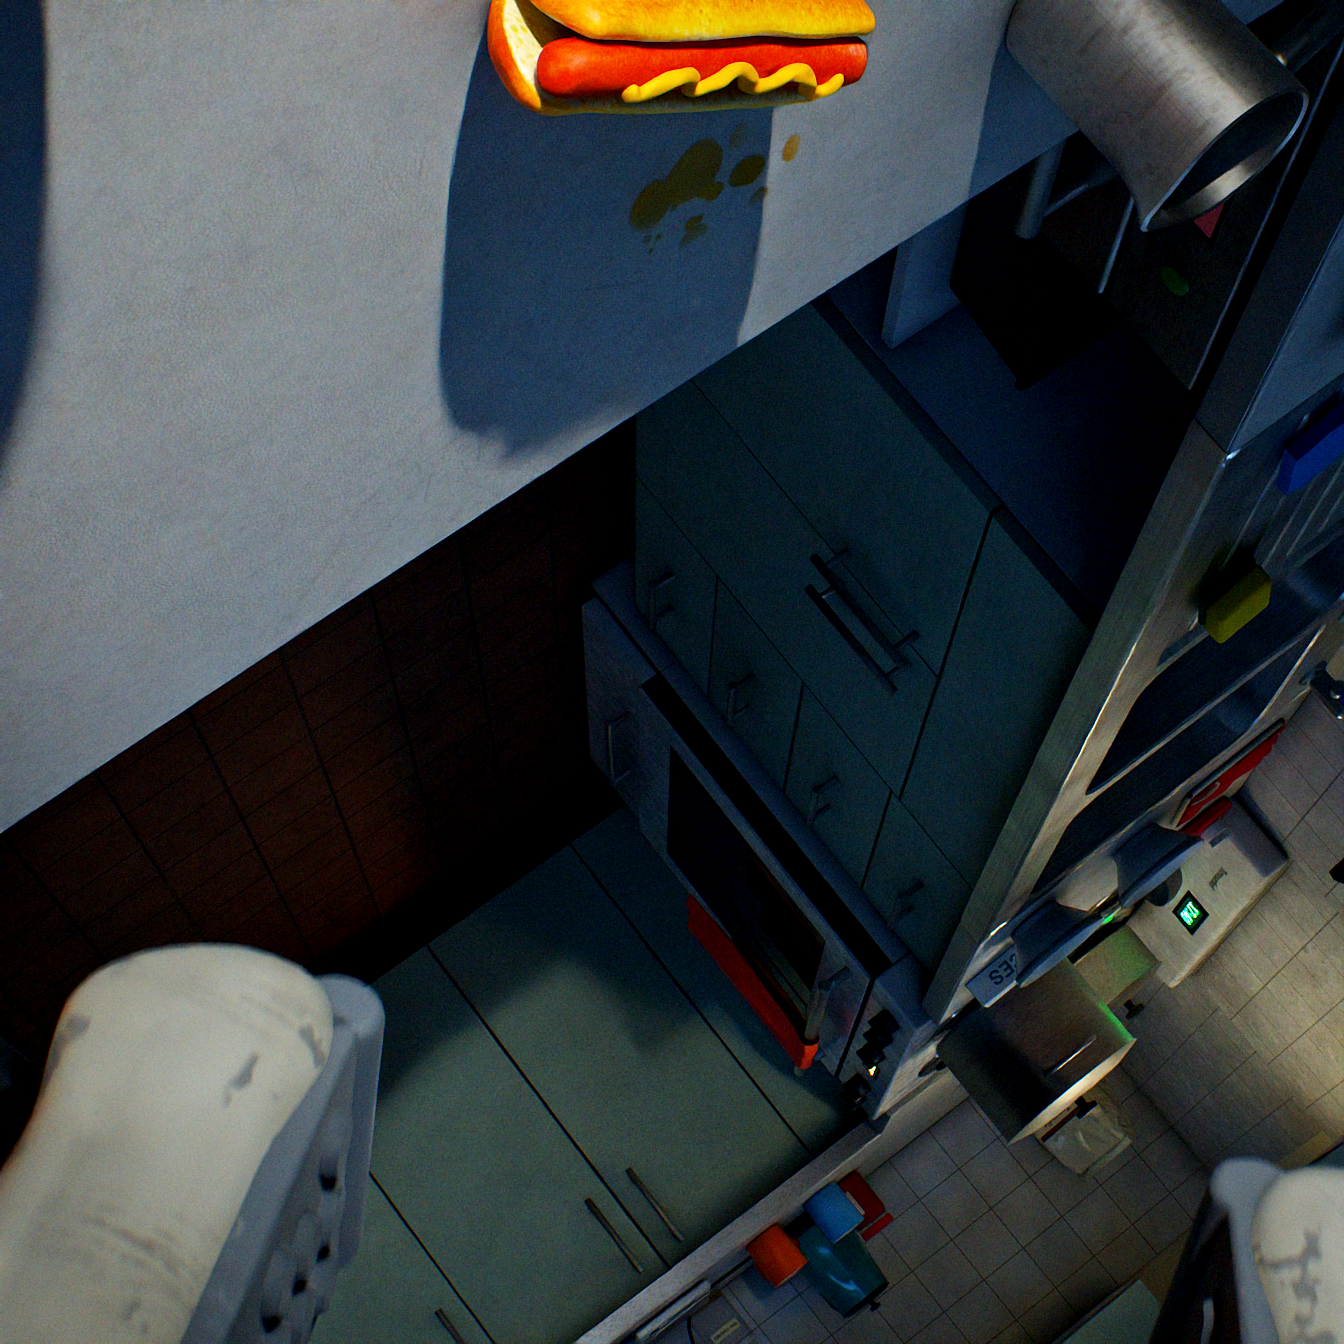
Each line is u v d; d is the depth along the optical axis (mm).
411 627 3638
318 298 779
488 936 4666
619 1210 4488
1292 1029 4315
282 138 693
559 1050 4595
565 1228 4462
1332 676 3378
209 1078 96
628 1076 4592
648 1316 4421
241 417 805
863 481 2711
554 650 4151
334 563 947
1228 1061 4696
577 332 932
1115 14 937
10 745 875
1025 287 2322
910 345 2528
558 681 4293
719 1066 4622
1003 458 2489
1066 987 3847
